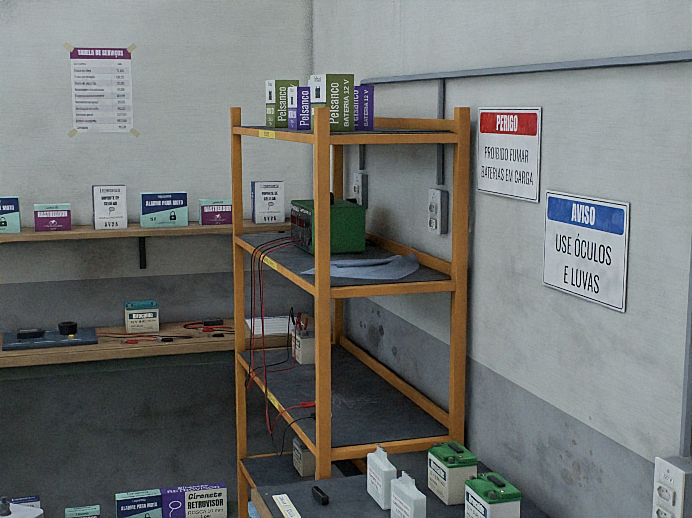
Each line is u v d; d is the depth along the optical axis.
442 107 2.472
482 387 2.348
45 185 3.418
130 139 3.483
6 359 3.119
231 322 3.615
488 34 2.223
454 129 2.310
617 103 1.744
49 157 3.408
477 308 2.353
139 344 3.281
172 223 3.419
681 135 1.575
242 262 3.215
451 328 2.386
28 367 3.178
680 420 1.614
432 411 2.574
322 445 2.305
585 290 1.869
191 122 3.539
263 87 3.600
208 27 3.506
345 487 2.199
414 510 1.913
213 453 3.758
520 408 2.163
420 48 2.618
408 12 2.689
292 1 3.584
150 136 3.502
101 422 3.607
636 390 1.731
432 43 2.538
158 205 3.393
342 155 3.264
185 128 3.536
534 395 2.097
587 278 1.860
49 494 3.589
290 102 2.656
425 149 2.619
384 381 2.906
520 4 2.071
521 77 2.083
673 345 1.622
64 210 3.307
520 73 2.086
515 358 2.174
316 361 2.288
